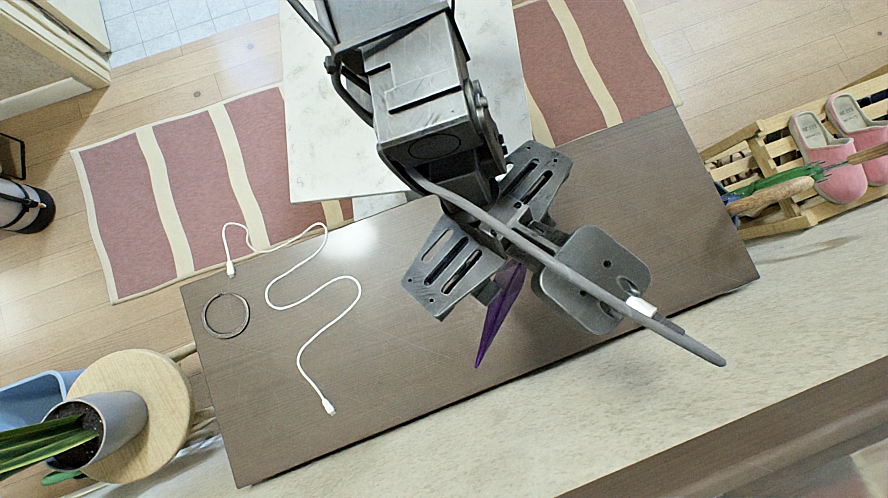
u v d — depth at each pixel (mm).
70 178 1480
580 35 1577
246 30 1576
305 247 641
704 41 1581
